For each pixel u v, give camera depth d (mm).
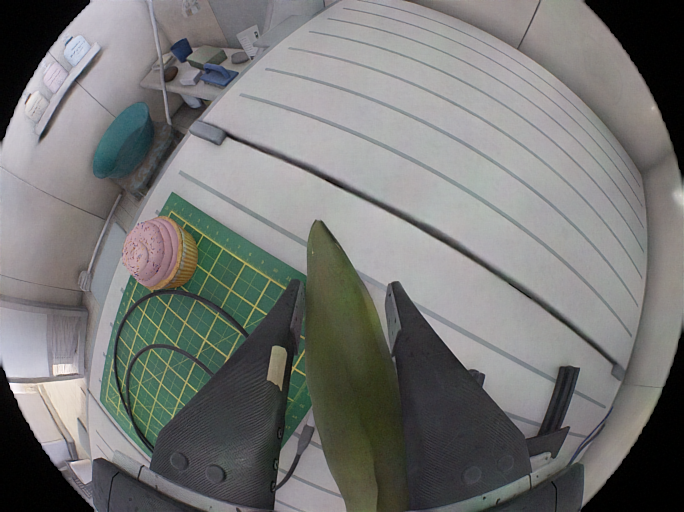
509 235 200
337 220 211
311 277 92
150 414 185
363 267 203
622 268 179
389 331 88
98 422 184
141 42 509
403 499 69
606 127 217
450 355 64
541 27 174
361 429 74
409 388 60
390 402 80
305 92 238
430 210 208
